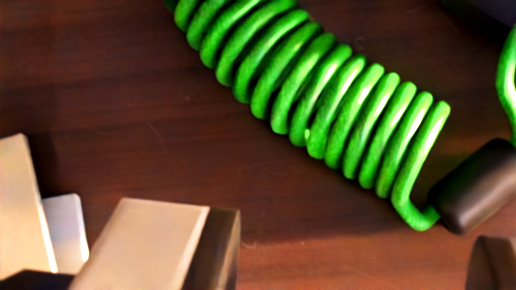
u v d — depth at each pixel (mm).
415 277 229
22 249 227
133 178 237
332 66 218
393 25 238
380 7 239
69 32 244
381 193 220
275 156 235
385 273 229
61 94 242
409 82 223
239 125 237
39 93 242
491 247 70
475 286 72
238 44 221
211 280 61
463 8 228
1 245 228
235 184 235
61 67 243
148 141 238
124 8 244
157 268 62
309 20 229
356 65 219
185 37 241
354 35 238
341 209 232
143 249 65
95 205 237
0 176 230
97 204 237
